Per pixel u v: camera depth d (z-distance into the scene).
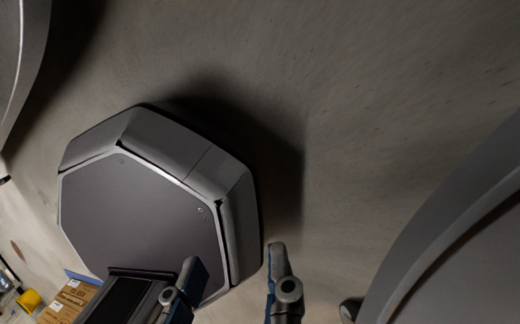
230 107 0.334
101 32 0.354
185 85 0.348
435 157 0.274
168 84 0.363
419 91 0.252
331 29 0.246
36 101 0.561
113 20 0.334
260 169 0.385
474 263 0.231
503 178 0.182
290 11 0.249
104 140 0.291
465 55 0.239
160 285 0.377
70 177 0.356
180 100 0.378
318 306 0.499
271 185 0.392
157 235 0.339
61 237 1.078
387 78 0.251
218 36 0.280
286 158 0.335
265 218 0.452
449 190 0.203
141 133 0.262
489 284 0.240
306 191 0.349
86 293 1.177
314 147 0.301
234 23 0.268
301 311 0.081
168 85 0.365
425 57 0.242
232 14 0.266
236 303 0.704
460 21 0.233
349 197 0.320
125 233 0.378
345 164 0.298
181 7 0.285
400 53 0.243
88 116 0.522
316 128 0.287
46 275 1.675
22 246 1.567
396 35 0.239
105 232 0.407
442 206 0.207
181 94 0.367
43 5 0.214
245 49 0.274
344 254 0.381
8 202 1.196
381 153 0.281
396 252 0.245
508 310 0.252
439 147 0.270
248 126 0.340
